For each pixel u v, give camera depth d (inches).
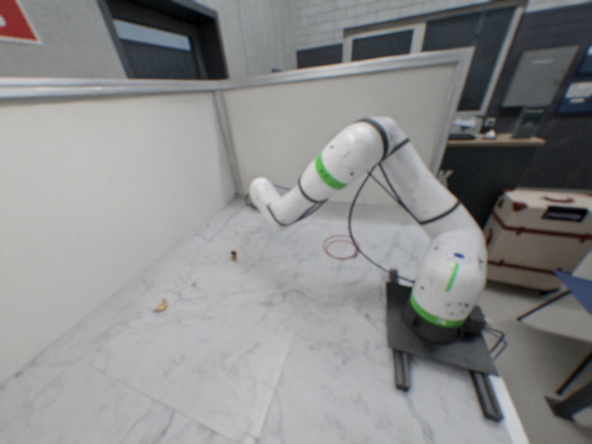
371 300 30.17
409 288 29.64
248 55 83.24
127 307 32.77
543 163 117.33
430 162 44.78
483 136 64.02
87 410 21.89
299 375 22.97
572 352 51.76
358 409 20.14
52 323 28.42
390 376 22.18
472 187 68.88
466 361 21.51
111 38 40.83
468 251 20.87
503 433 18.01
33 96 24.62
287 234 45.81
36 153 25.34
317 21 118.17
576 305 61.74
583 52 93.76
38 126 25.25
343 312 28.94
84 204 30.24
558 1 89.19
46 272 27.31
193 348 26.37
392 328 25.03
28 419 21.66
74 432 20.47
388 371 22.58
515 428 18.28
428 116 41.34
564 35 93.11
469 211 72.87
